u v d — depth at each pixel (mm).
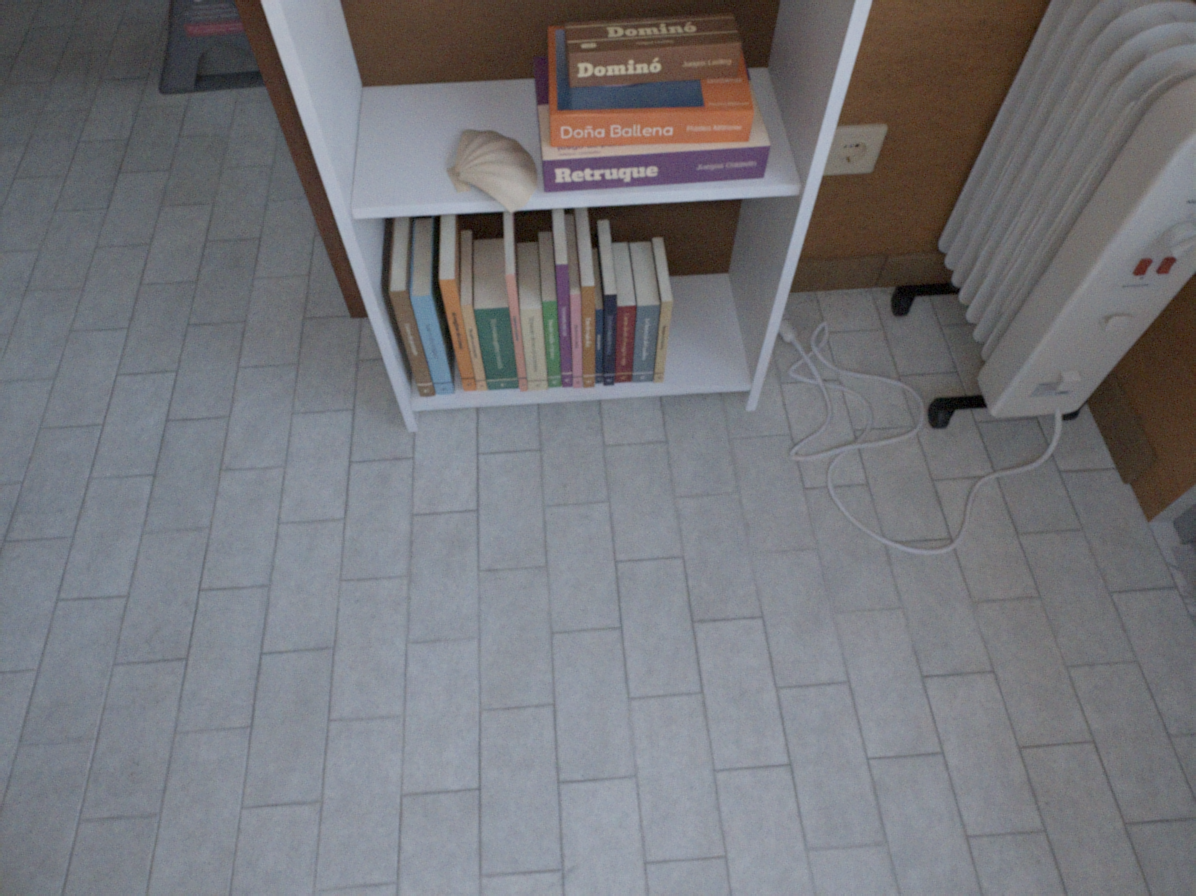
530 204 1005
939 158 1302
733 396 1408
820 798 1085
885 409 1394
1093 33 1020
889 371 1434
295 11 818
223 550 1266
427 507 1302
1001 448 1355
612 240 1373
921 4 1088
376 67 1087
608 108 944
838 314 1498
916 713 1140
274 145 1731
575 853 1053
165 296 1523
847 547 1266
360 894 1030
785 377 1428
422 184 1012
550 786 1093
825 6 892
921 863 1047
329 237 1331
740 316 1385
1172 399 1219
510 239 1141
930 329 1480
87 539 1276
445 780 1098
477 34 1060
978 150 1295
